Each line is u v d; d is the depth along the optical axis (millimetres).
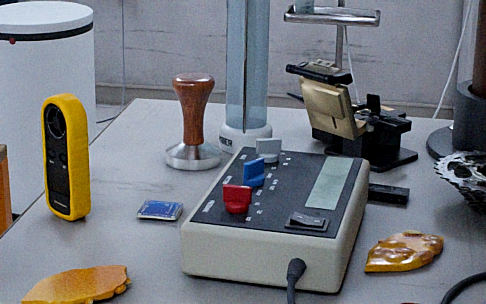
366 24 3012
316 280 688
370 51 3878
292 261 683
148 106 1145
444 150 984
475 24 3127
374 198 872
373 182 917
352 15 3166
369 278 725
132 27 4034
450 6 3749
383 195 868
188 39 4006
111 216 831
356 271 736
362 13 3159
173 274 728
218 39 3982
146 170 940
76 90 2735
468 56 3343
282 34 3923
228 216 714
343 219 714
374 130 948
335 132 937
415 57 3850
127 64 4097
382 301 690
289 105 4023
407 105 3923
